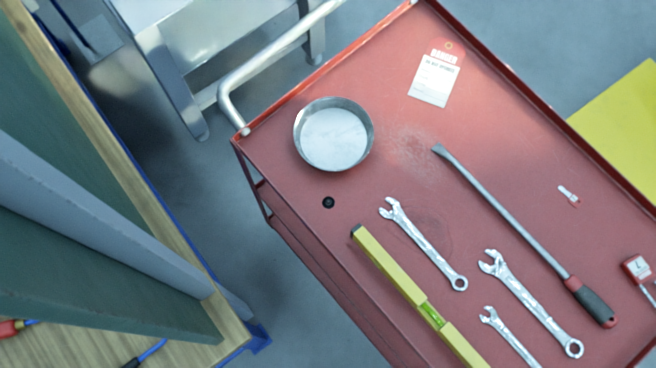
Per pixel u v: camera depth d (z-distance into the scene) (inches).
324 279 67.91
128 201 39.53
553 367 40.18
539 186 43.77
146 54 56.12
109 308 18.58
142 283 25.87
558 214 43.15
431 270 42.14
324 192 43.88
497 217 43.16
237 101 81.01
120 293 21.12
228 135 79.63
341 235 42.95
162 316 25.15
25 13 46.44
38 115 29.66
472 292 41.67
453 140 44.88
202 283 36.15
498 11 84.34
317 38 75.83
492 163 44.32
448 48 46.98
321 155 44.19
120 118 80.55
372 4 84.96
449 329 38.99
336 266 55.31
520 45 82.78
